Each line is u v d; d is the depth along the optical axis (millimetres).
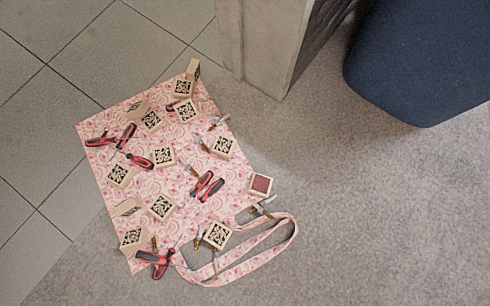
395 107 658
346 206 636
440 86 527
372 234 618
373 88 652
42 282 596
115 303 583
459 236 615
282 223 613
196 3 807
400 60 535
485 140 679
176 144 673
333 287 588
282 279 593
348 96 716
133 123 664
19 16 800
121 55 759
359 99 713
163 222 619
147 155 664
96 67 749
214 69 743
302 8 406
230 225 601
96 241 619
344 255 606
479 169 658
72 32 783
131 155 648
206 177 622
